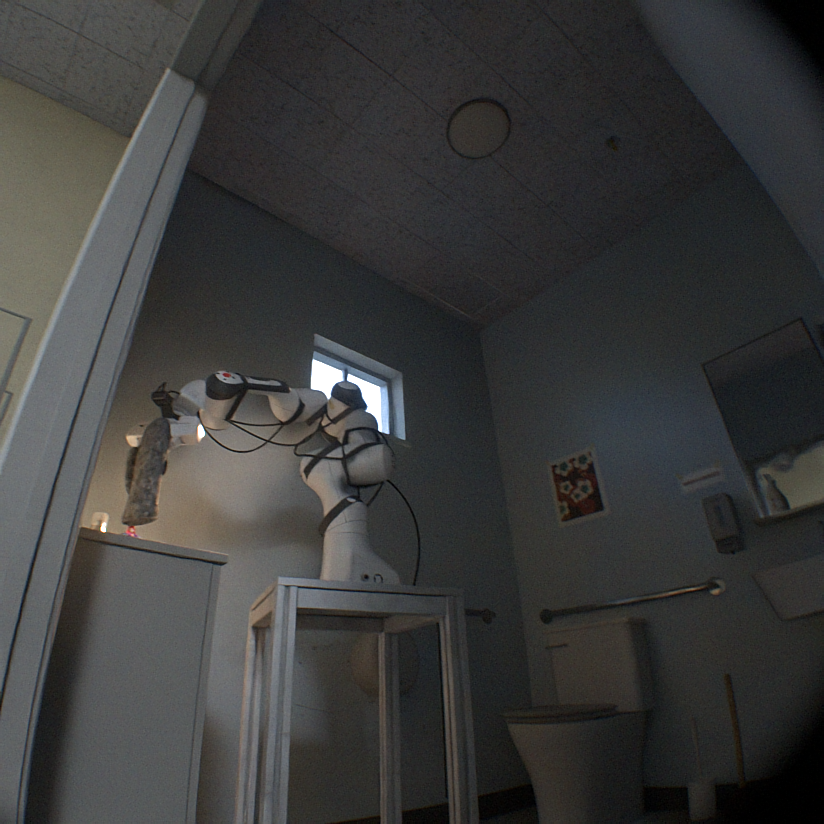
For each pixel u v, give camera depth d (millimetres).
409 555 2311
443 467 2726
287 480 2073
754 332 2089
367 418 1484
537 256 2970
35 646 635
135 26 1874
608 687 1957
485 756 2081
